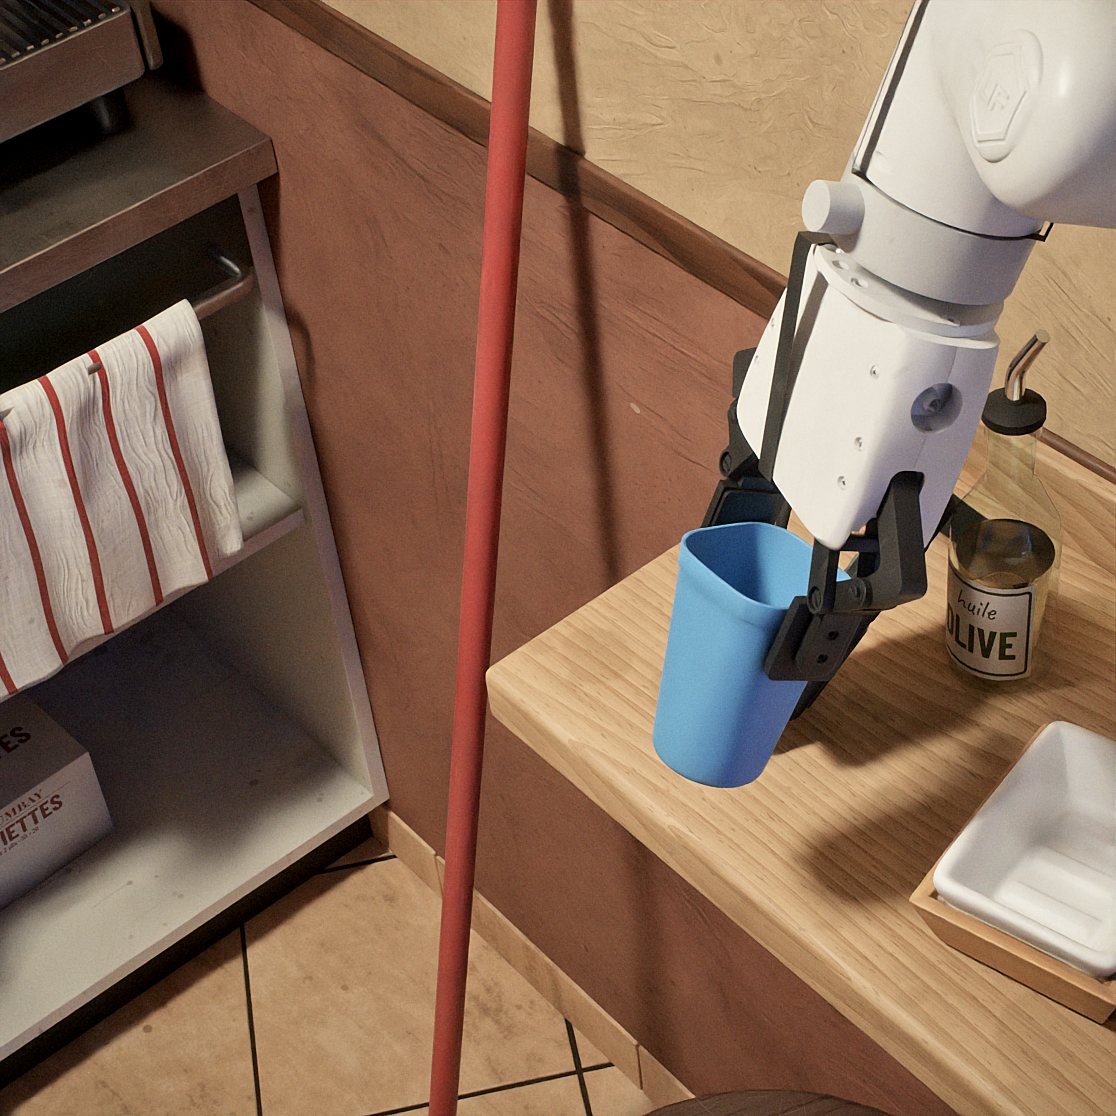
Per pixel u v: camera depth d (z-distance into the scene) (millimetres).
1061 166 715
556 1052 2191
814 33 1170
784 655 919
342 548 2068
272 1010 2261
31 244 1667
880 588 870
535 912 2145
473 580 1542
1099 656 1135
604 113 1363
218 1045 2237
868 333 851
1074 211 733
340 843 2379
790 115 1220
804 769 1100
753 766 967
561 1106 2148
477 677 1590
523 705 1152
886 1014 1000
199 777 2334
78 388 1708
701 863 1073
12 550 1743
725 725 947
